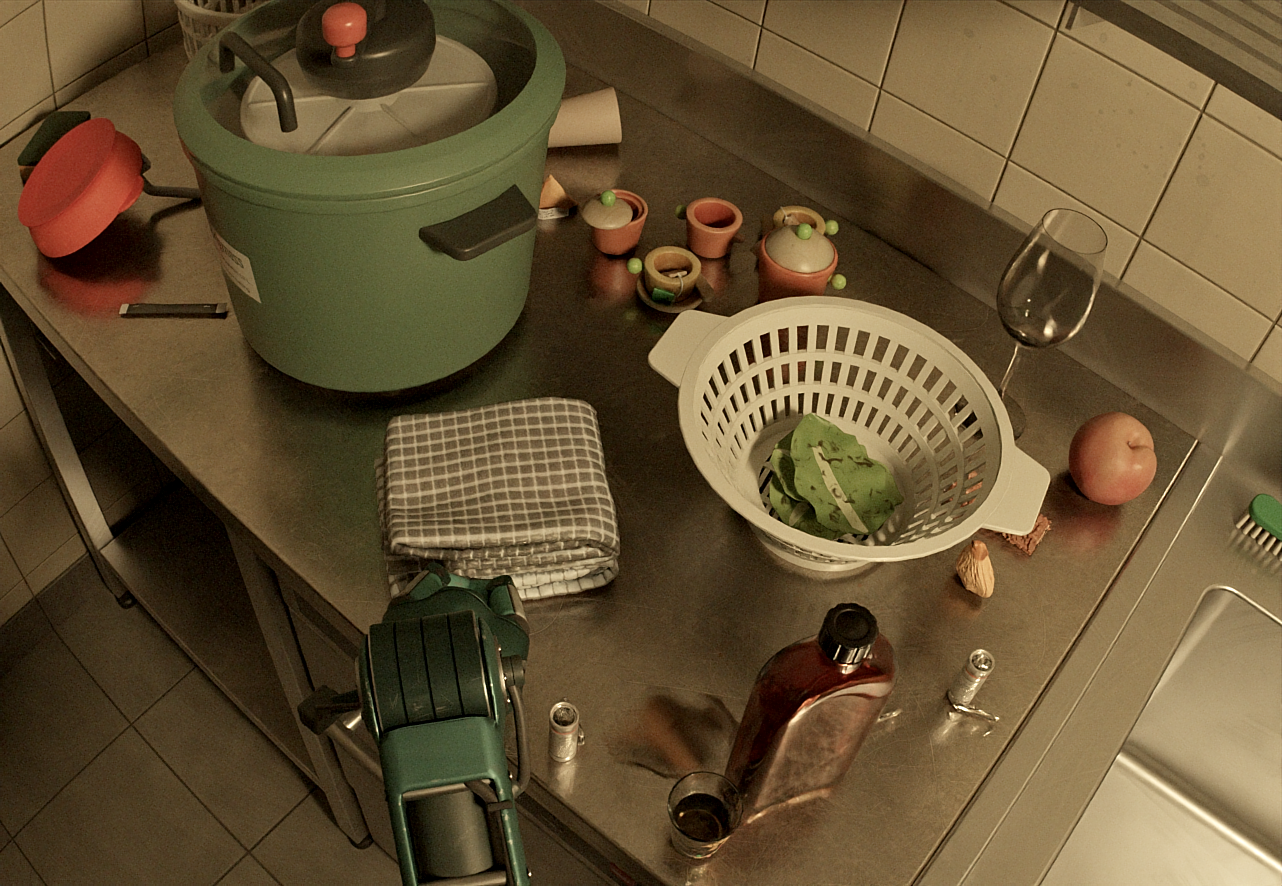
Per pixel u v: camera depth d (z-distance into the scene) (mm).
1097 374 1149
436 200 788
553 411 903
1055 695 908
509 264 927
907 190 1156
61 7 1080
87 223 963
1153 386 1118
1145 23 595
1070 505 1034
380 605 847
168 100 1172
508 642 667
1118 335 1108
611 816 783
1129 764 1228
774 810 808
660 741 824
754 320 943
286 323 871
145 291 992
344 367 908
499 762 518
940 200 1139
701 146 1260
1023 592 965
